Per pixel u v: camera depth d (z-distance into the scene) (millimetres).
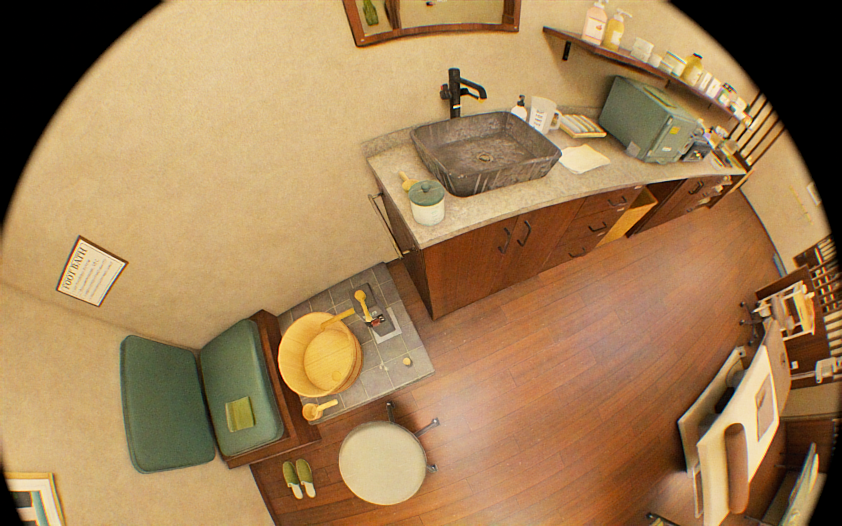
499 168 566
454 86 525
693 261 1352
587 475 1206
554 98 648
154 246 591
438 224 671
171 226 582
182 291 883
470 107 674
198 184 525
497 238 822
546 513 1192
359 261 1424
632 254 1443
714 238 1349
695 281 1318
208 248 788
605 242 1457
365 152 747
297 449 1443
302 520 1339
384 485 847
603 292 1419
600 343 1359
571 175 670
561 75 518
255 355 1197
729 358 1074
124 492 468
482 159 687
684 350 1243
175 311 955
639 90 385
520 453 1297
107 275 491
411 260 1101
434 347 1477
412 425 1402
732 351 1130
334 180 828
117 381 656
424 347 1484
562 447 1269
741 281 1205
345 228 1120
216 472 1093
